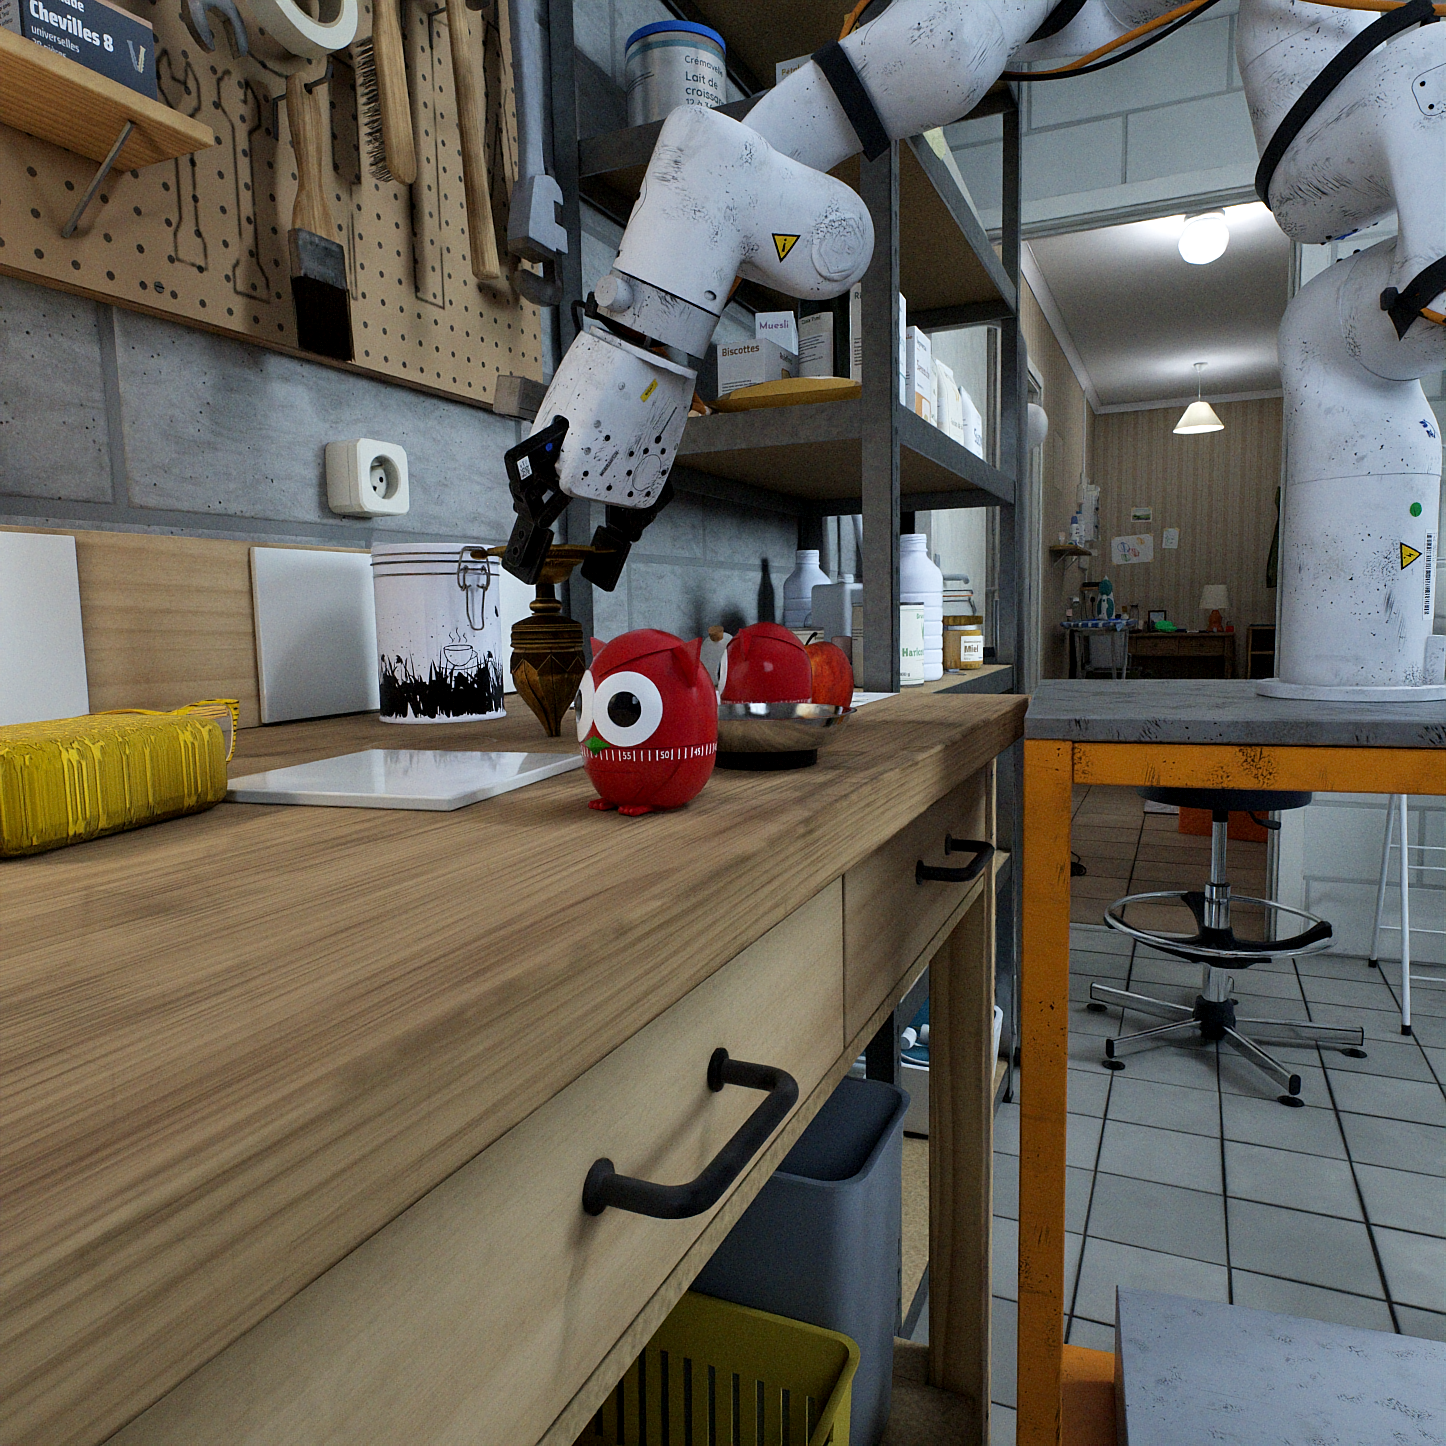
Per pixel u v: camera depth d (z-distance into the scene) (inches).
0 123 25.93
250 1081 7.72
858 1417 36.20
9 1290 5.53
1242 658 304.57
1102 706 28.33
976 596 116.20
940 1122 41.19
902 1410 41.18
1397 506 27.72
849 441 54.15
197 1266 6.59
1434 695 27.78
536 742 28.41
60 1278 5.78
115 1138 6.90
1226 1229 63.21
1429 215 24.41
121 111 25.48
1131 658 291.52
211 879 13.88
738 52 67.33
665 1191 13.07
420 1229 10.42
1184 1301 37.86
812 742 22.07
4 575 26.49
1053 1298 27.76
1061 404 237.13
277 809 19.00
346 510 37.44
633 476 27.57
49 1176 6.44
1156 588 312.26
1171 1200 66.27
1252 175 106.61
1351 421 28.08
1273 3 26.83
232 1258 6.84
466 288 42.52
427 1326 10.56
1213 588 298.04
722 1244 36.13
